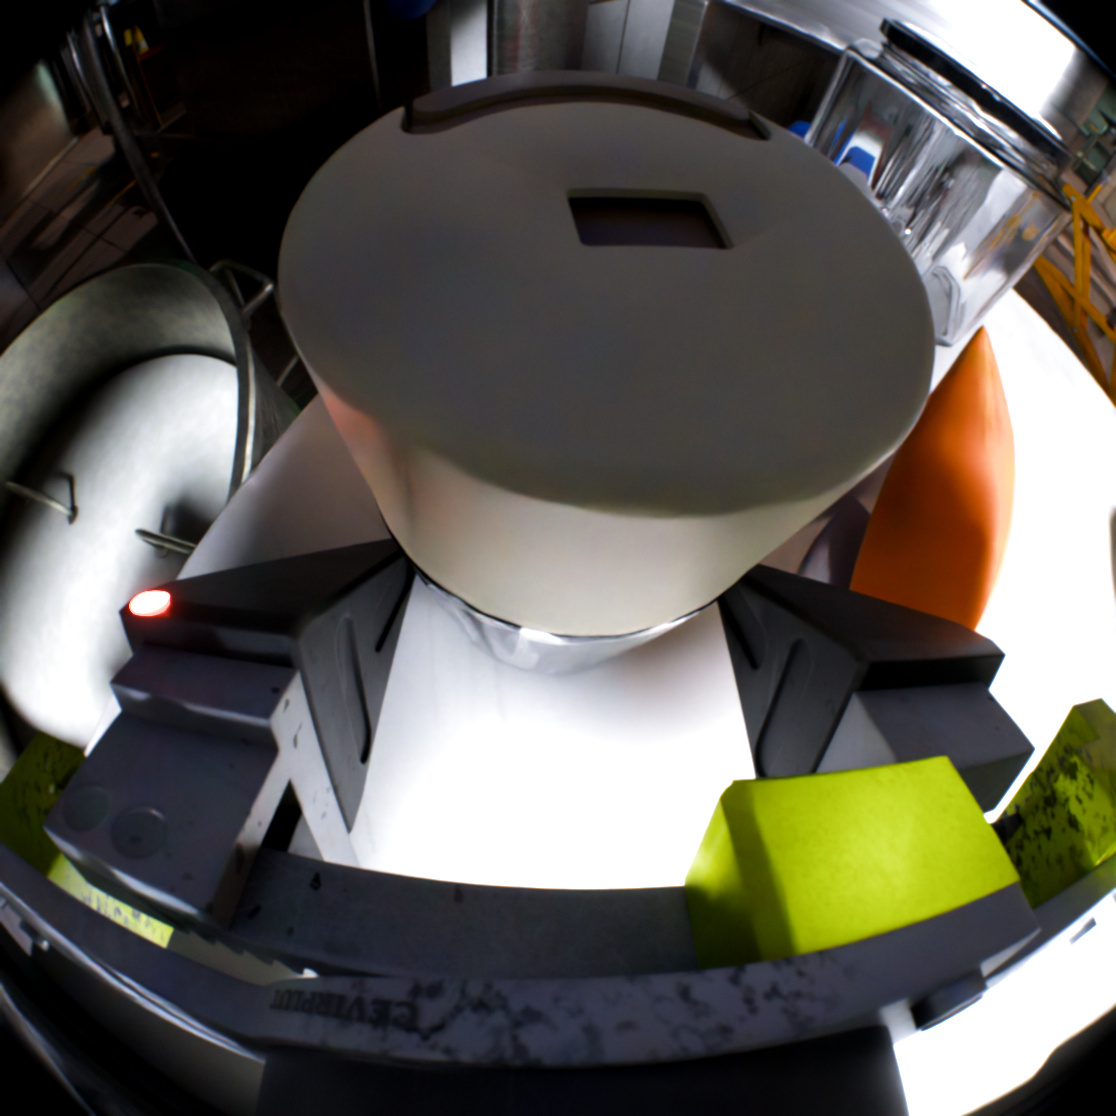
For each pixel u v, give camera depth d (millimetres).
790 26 220
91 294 406
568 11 241
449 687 128
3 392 391
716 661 135
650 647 134
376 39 501
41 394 463
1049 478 167
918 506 108
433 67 338
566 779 124
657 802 124
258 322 642
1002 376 180
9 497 476
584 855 119
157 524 494
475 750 124
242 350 361
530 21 146
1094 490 171
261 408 390
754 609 84
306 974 101
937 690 52
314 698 54
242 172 940
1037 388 183
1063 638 146
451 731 125
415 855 116
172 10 345
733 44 473
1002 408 103
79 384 516
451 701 127
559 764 125
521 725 127
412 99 682
